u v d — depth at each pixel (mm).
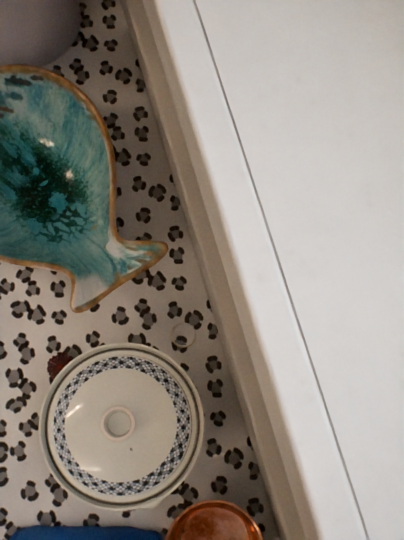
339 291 290
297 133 306
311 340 285
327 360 283
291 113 308
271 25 318
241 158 304
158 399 516
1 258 539
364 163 302
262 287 291
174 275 600
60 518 557
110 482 506
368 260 292
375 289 290
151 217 612
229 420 572
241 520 552
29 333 591
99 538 533
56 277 601
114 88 640
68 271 541
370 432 277
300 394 281
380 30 316
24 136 611
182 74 313
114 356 531
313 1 320
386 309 288
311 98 309
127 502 511
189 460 517
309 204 298
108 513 557
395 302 288
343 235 295
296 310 288
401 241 294
